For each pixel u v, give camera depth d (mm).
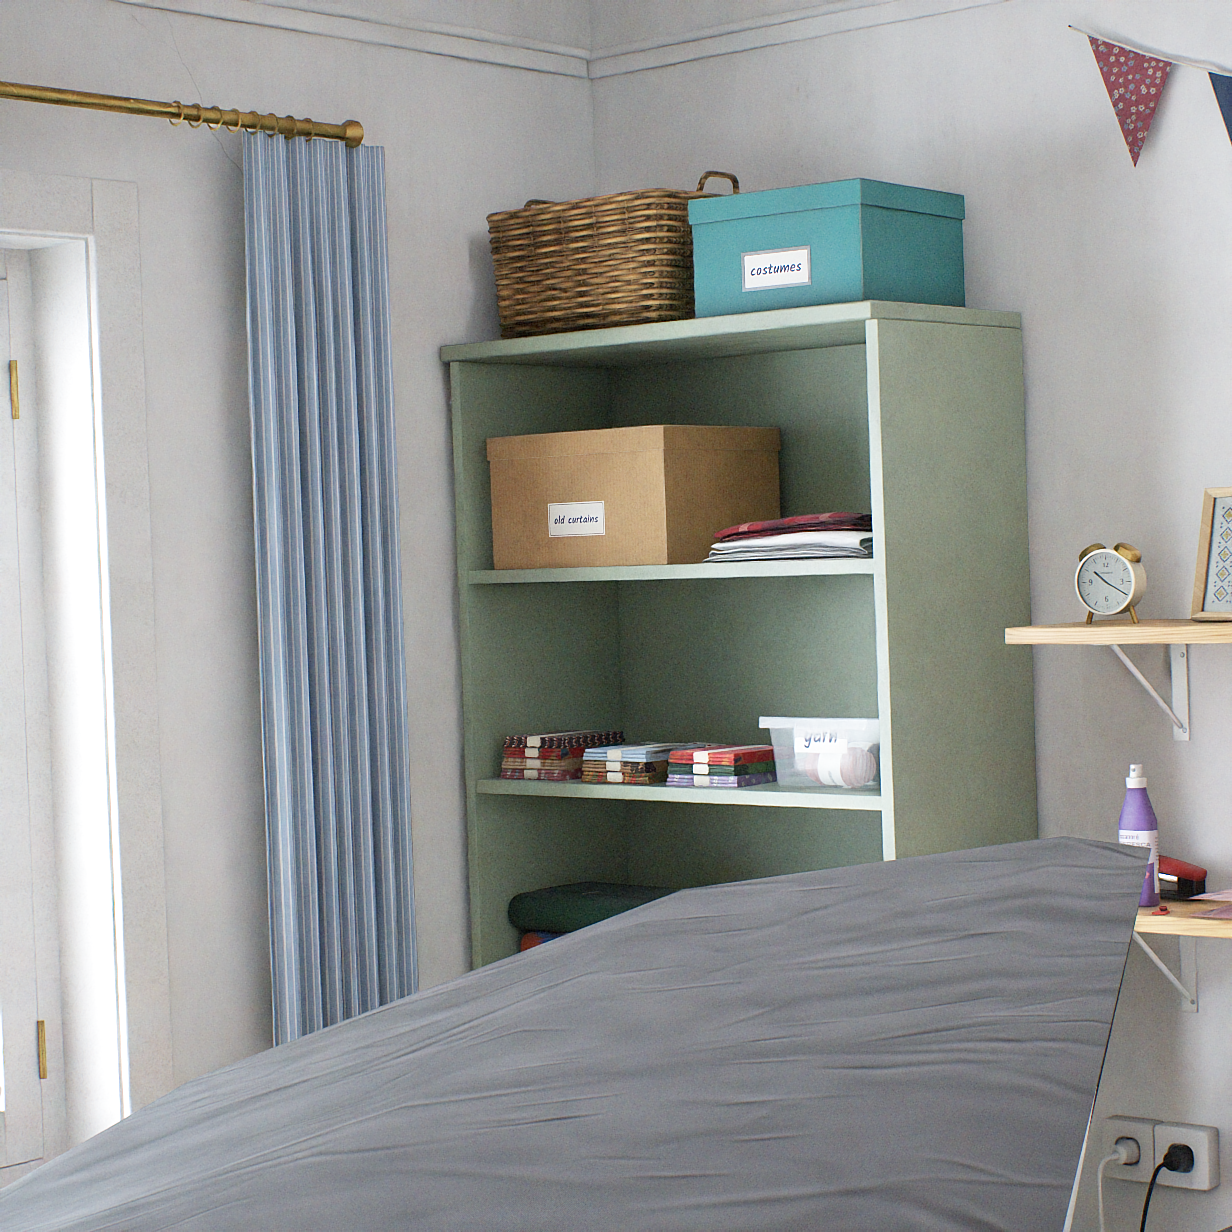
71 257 3628
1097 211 3790
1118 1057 3825
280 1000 3771
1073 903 667
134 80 3676
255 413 3753
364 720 3871
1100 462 3804
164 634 3705
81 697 3654
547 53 4297
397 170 4056
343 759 3847
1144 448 3757
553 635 4247
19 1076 3650
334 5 3929
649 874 4347
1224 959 3708
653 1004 604
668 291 3899
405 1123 483
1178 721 3721
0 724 3634
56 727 3693
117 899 3628
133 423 3648
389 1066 612
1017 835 3829
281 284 3773
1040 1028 503
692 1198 375
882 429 3588
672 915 723
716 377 4214
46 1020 3693
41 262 3672
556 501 4012
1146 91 3709
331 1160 449
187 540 3738
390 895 3906
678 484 3903
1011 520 3826
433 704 4102
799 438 4113
